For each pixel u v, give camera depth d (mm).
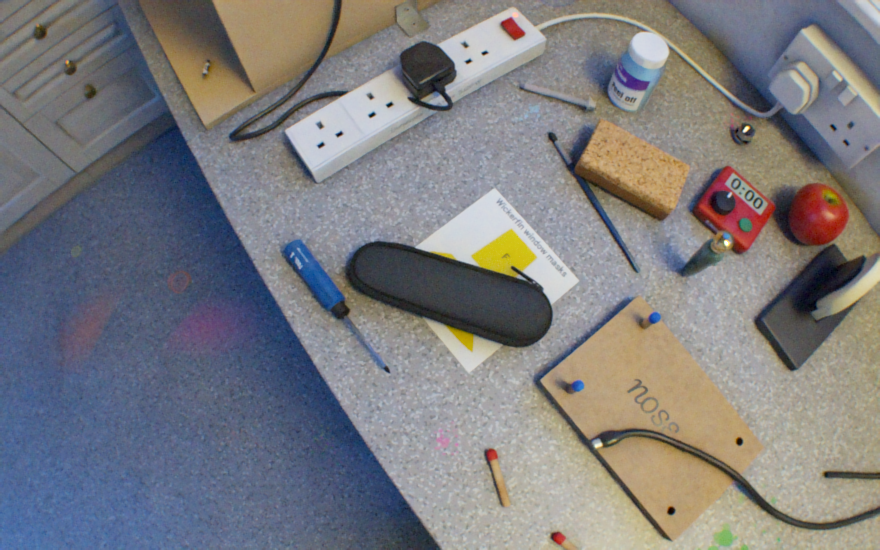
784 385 524
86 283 1481
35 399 1369
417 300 514
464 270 523
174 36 633
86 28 1083
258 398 1398
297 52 591
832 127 532
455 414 514
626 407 500
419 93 568
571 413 498
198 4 650
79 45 1113
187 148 1620
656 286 555
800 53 512
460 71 594
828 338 539
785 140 615
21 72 1041
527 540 479
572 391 489
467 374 525
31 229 1526
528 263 558
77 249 1513
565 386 505
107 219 1544
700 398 502
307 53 602
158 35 634
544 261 560
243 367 1421
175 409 1381
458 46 605
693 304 549
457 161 593
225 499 1314
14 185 1279
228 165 589
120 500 1297
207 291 1482
